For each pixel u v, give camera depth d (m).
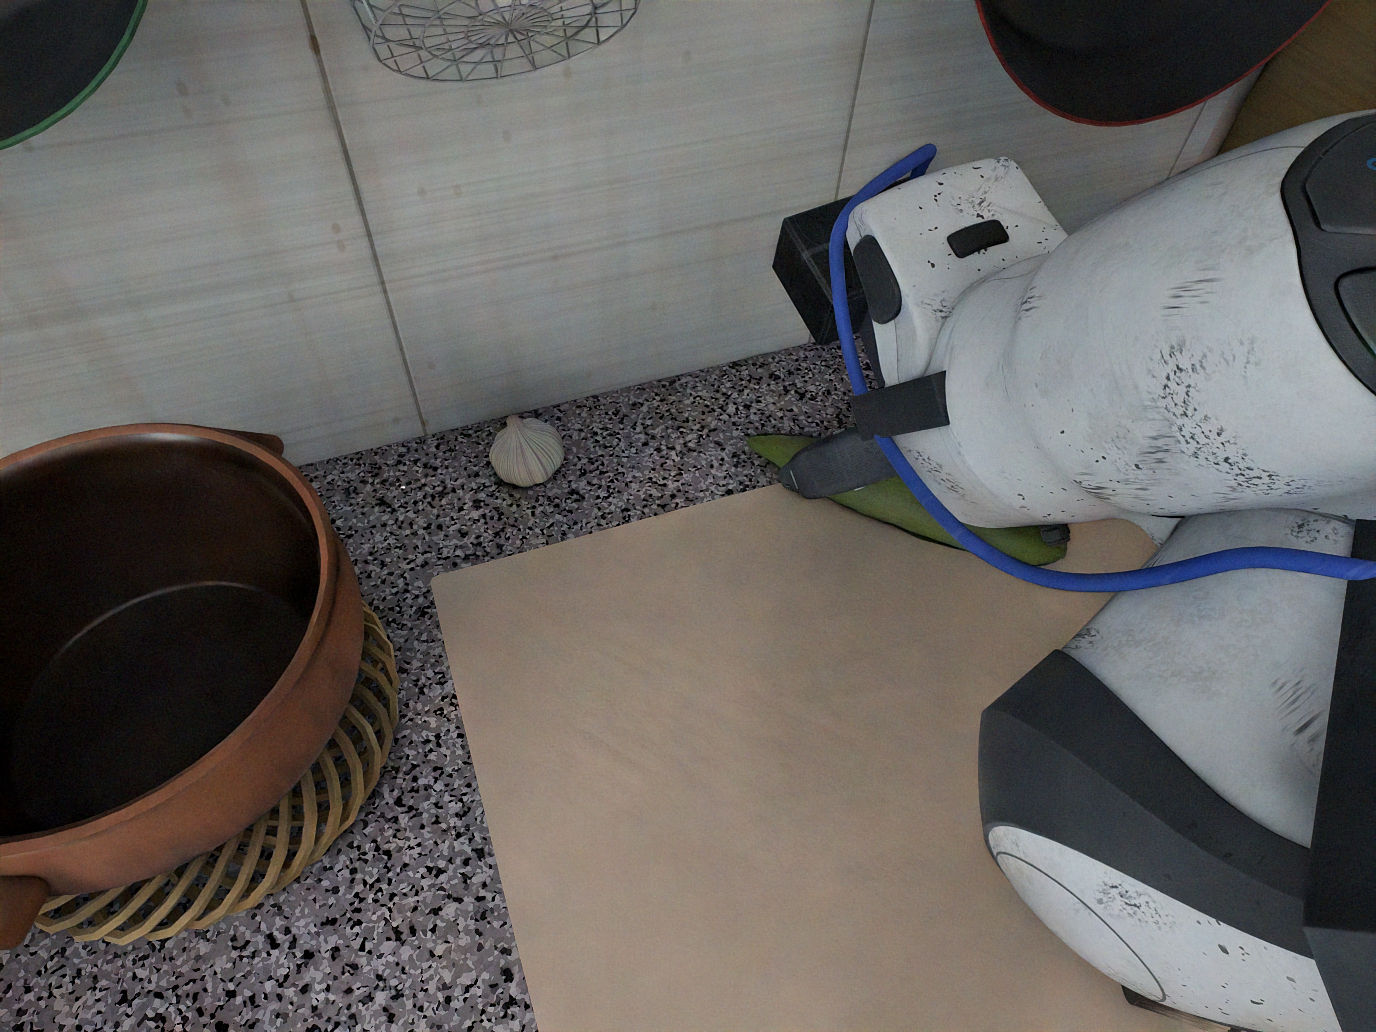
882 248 0.309
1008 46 0.405
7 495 0.368
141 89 0.347
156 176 0.372
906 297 0.303
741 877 0.383
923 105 0.482
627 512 0.500
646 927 0.370
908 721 0.429
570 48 0.393
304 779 0.382
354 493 0.502
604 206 0.459
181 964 0.357
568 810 0.398
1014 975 0.363
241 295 0.426
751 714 0.428
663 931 0.369
